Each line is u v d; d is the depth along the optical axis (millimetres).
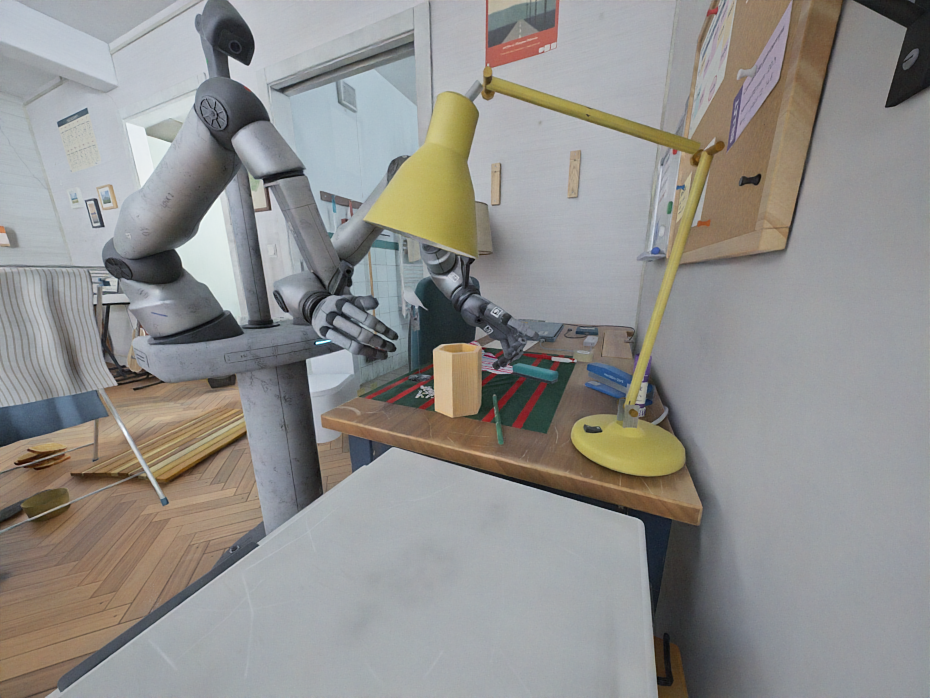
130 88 2359
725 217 338
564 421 465
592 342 952
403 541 249
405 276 3263
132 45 2243
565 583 215
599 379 585
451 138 305
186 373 650
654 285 931
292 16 1671
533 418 472
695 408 418
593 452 357
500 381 639
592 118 309
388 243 2970
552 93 1265
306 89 1861
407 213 290
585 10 1166
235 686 162
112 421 2121
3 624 891
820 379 187
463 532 257
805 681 176
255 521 1249
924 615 119
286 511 906
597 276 1342
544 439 414
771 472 227
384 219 294
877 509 142
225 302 3261
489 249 1319
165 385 2814
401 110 2978
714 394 355
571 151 1262
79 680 166
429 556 236
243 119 471
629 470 334
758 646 223
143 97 2321
